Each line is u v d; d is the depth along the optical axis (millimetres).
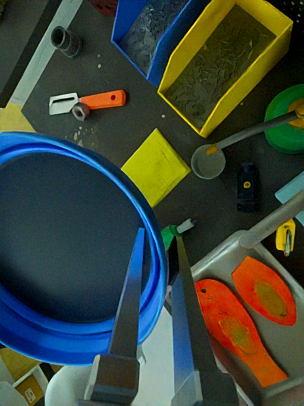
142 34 399
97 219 180
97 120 491
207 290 420
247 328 398
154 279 178
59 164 173
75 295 208
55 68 521
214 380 92
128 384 84
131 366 88
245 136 270
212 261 417
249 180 367
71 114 517
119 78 459
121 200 173
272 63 336
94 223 181
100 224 181
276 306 375
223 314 413
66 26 576
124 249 185
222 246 377
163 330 643
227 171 394
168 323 635
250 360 402
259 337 392
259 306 386
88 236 185
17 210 191
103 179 171
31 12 532
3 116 1866
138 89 445
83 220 182
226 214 403
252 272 384
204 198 416
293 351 379
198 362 100
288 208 151
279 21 290
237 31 342
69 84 510
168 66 350
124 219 177
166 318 635
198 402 86
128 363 89
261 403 394
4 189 188
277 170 364
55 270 201
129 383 84
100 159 139
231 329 409
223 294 409
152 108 437
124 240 182
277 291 372
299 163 351
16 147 167
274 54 314
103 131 488
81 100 485
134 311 112
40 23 534
